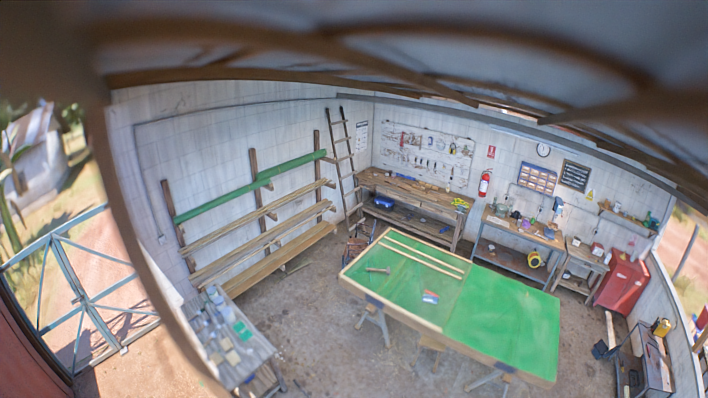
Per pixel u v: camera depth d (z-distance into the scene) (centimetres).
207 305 217.0
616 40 27.6
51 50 6.3
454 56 112.2
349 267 283.0
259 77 177.3
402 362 257.3
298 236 405.7
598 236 291.7
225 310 202.8
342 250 438.9
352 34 82.7
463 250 441.6
